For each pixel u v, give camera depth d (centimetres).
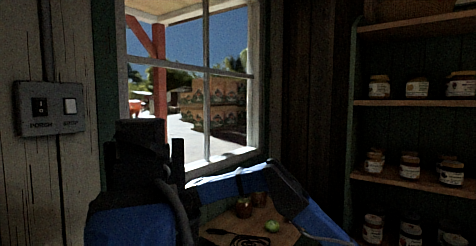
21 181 51.6
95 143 63.6
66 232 59.2
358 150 128.1
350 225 119.8
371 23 125.5
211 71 106.2
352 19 131.6
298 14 148.4
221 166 110.9
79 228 61.5
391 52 121.5
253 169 56.7
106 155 37.6
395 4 100.0
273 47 144.8
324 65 141.9
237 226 97.3
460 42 106.6
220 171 107.7
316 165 149.2
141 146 25.9
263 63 137.2
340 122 139.2
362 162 129.1
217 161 108.3
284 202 52.9
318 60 143.6
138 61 77.1
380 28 99.1
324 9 139.5
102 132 64.4
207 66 104.0
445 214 114.2
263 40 136.1
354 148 116.9
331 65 139.6
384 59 123.4
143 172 26.1
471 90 88.1
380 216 120.4
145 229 16.3
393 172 111.3
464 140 108.3
